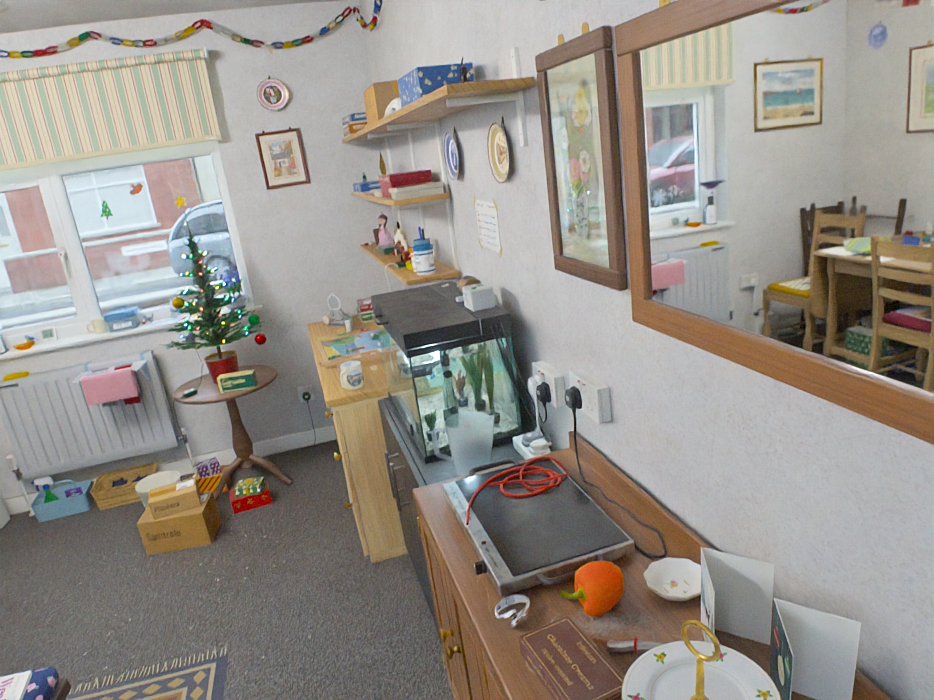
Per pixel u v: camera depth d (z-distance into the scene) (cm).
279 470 334.2
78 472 346.2
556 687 87.8
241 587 255.4
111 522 319.1
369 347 294.6
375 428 246.4
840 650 79.4
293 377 369.6
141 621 241.0
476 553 126.0
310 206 348.2
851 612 83.6
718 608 97.1
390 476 206.5
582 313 147.2
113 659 221.9
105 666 218.8
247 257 345.0
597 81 114.6
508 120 165.7
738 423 99.7
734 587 94.3
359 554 268.3
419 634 218.3
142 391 336.6
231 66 318.5
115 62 293.1
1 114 287.5
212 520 295.3
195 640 227.6
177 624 237.3
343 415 241.1
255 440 372.3
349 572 257.1
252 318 319.3
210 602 248.1
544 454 162.4
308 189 345.5
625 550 117.2
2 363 320.7
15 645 234.0
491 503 135.8
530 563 114.6
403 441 200.0
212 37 312.4
